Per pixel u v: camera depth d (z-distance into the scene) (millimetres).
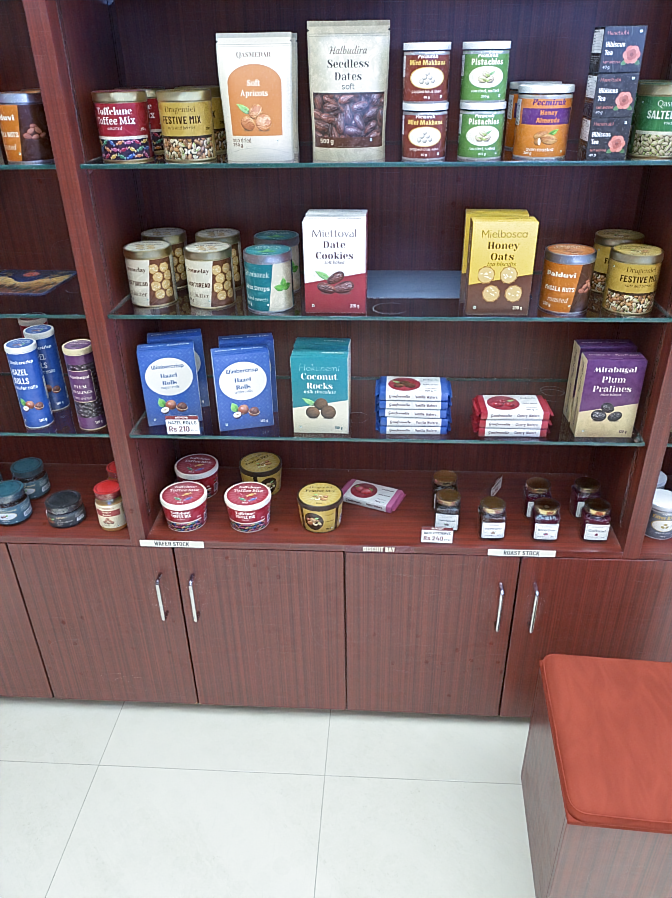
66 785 1872
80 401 1599
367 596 1794
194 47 1525
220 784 1868
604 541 1715
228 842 1731
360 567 1749
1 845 1733
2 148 1652
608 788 1333
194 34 1513
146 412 1731
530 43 1484
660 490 1735
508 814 1784
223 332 1846
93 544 1765
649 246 1431
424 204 1657
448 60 1242
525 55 1495
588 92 1270
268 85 1271
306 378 1543
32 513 1855
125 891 1633
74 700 2118
